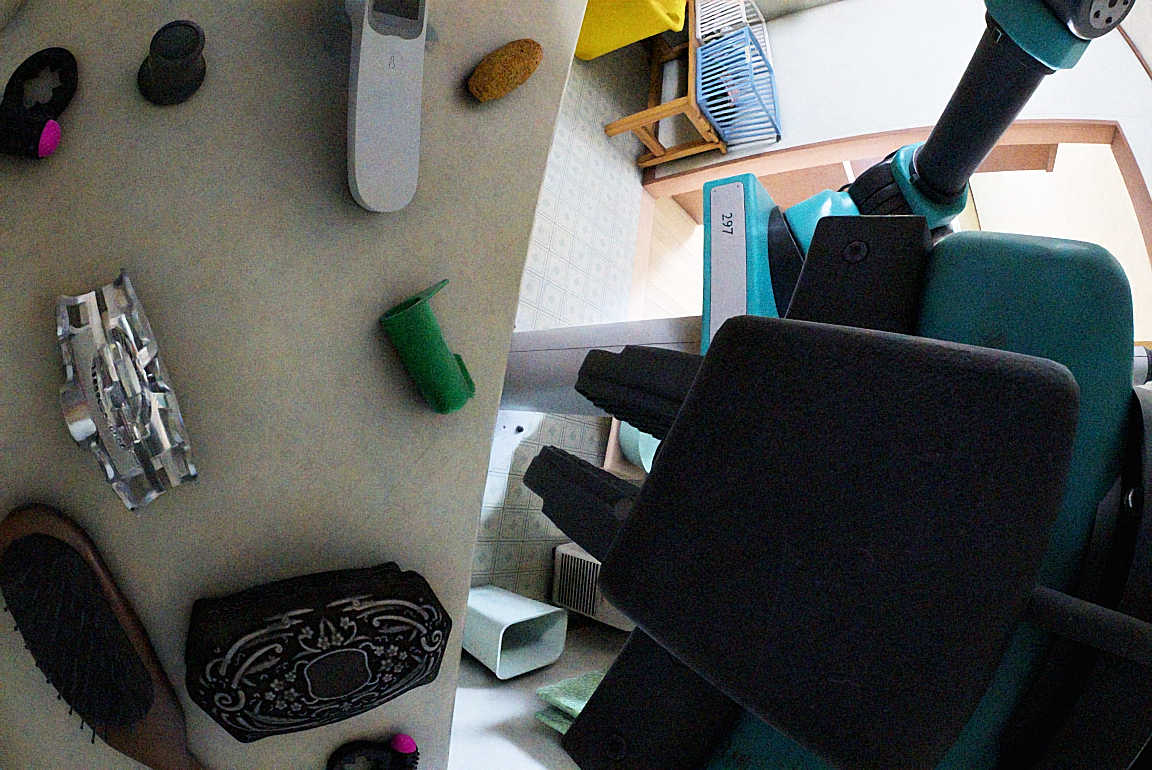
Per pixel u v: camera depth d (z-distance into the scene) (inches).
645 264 73.78
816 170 63.90
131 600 4.77
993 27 7.07
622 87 70.91
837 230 2.48
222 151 6.20
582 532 3.31
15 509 3.14
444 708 9.49
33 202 3.49
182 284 5.91
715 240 22.38
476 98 10.59
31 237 3.57
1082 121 25.76
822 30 55.74
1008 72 7.81
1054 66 5.82
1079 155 50.09
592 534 3.23
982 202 169.44
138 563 5.02
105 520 4.67
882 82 47.93
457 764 23.33
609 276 66.36
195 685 4.47
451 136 10.08
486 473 10.97
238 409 6.73
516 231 11.70
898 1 46.09
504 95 10.77
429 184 9.69
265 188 6.94
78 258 4.37
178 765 4.04
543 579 55.51
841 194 21.26
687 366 3.32
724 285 21.76
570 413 34.38
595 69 65.28
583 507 3.41
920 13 43.38
